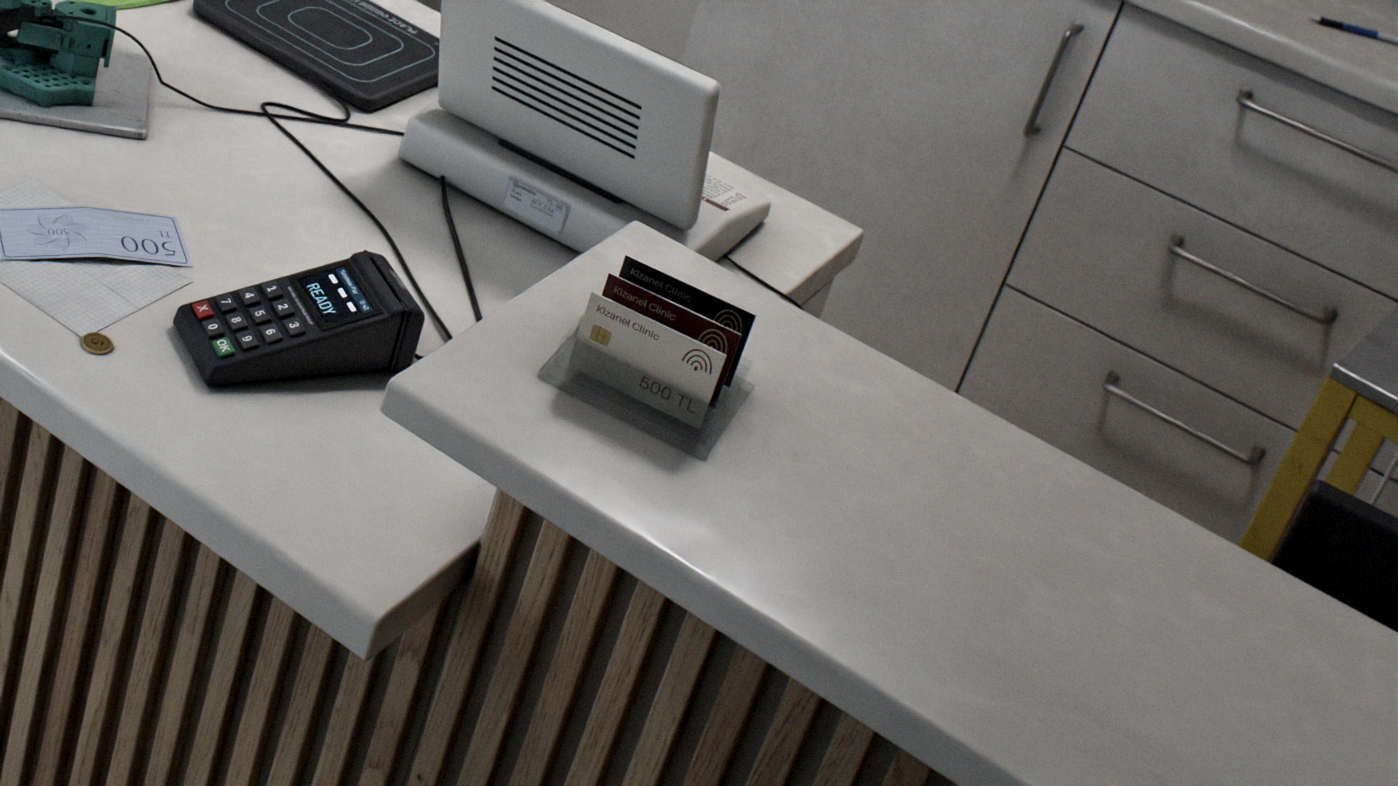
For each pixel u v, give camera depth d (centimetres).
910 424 124.8
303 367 149.3
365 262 155.2
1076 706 104.5
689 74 159.7
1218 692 107.8
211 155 177.3
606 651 133.4
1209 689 107.8
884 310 300.0
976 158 285.7
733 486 115.6
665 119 163.1
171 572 156.2
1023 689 104.9
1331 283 260.0
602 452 116.1
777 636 105.7
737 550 110.5
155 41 194.5
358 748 150.1
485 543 135.8
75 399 143.2
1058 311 283.8
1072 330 282.9
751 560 110.0
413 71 195.6
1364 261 256.9
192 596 155.3
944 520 116.7
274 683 151.9
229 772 157.4
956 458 122.5
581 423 118.2
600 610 131.0
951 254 291.4
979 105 283.6
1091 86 273.3
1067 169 278.0
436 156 179.6
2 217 161.7
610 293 122.2
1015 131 281.3
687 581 108.4
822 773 123.3
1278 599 116.2
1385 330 220.3
